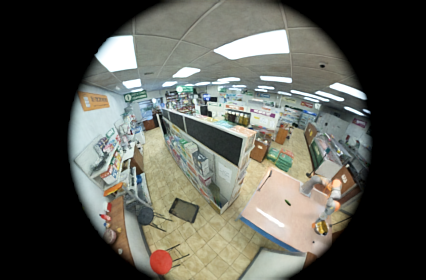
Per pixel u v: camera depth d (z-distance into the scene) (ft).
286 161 6.962
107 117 4.280
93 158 1.927
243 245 2.975
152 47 2.031
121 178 3.566
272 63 4.132
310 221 2.052
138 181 5.753
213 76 10.390
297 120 21.409
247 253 2.522
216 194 4.038
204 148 3.645
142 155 9.325
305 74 3.873
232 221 4.396
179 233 3.439
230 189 3.638
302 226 2.022
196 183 5.557
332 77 2.239
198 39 2.293
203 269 1.768
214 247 2.935
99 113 3.069
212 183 4.136
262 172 8.150
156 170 7.884
